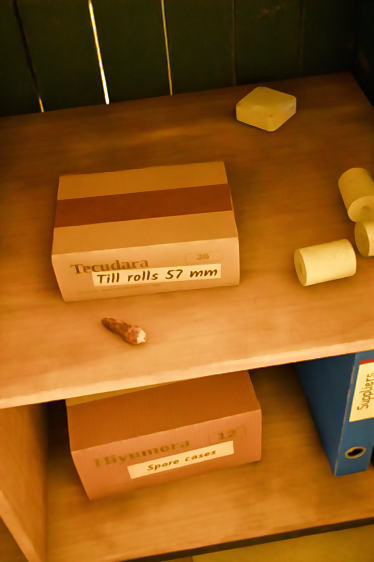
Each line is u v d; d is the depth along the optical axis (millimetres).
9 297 760
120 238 707
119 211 738
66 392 671
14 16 932
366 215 803
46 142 978
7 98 1017
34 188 902
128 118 1010
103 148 958
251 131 965
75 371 681
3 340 716
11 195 894
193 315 724
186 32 986
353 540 1010
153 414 899
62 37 963
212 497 958
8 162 948
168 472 957
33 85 1009
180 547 918
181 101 1035
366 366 779
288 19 995
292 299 731
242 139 953
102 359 689
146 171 788
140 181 775
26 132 1000
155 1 946
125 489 965
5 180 918
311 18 999
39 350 703
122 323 704
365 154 909
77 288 732
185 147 947
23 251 814
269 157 918
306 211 834
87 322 726
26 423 910
